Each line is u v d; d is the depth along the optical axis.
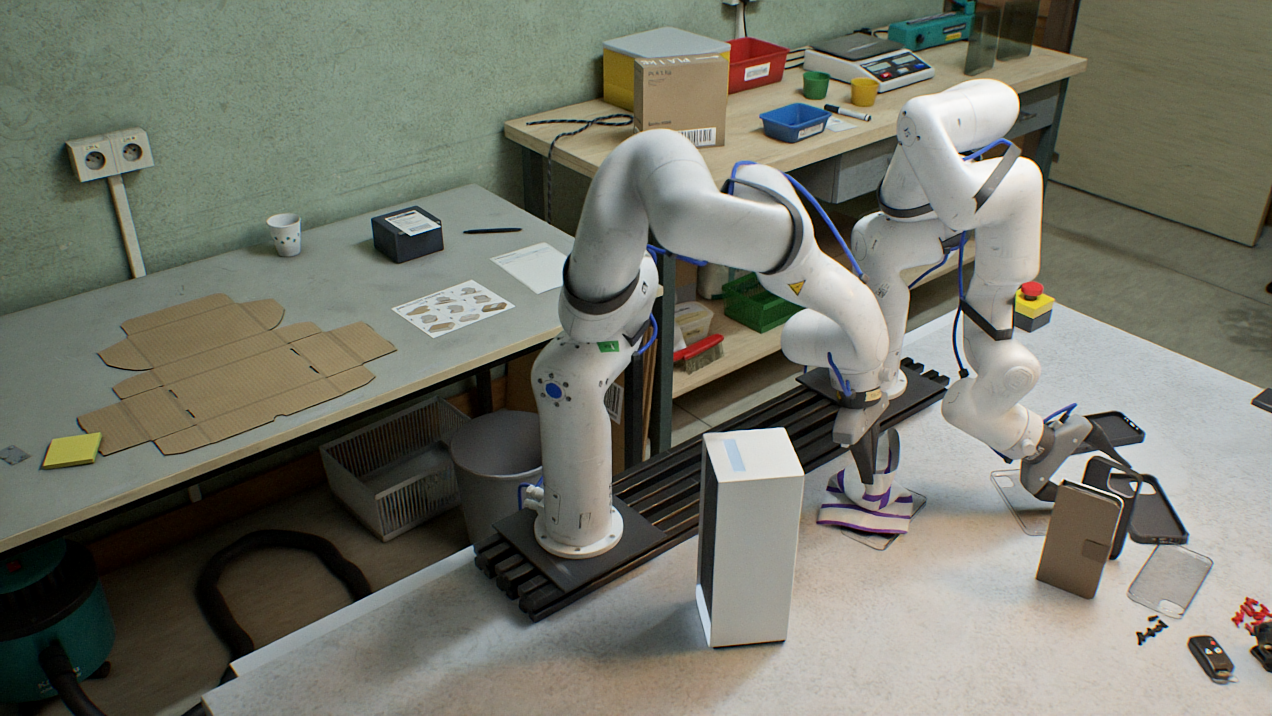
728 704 1.370
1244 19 3.987
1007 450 1.610
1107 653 1.446
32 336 2.188
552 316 2.267
